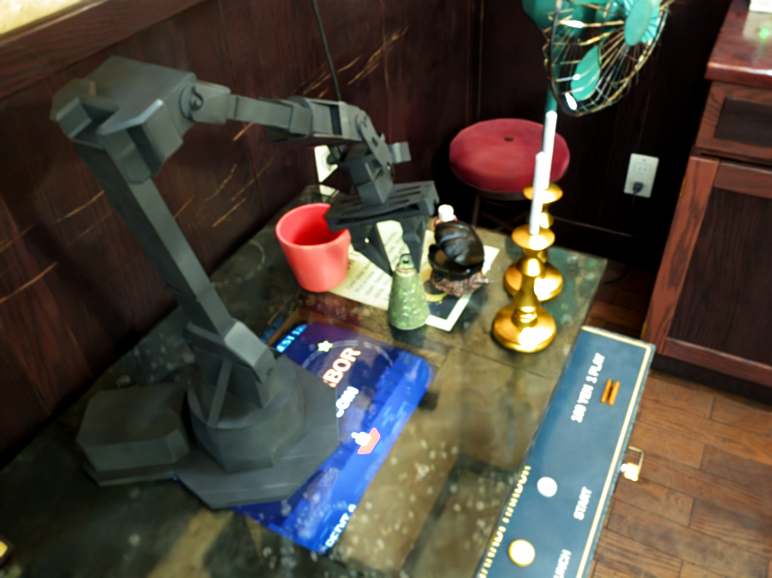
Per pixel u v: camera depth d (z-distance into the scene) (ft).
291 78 3.689
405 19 4.710
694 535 4.408
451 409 2.701
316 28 3.776
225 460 2.422
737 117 3.910
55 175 2.518
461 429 2.624
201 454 2.533
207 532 2.342
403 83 4.950
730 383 5.220
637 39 3.502
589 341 3.331
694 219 4.432
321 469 2.654
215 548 2.295
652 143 5.735
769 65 3.716
